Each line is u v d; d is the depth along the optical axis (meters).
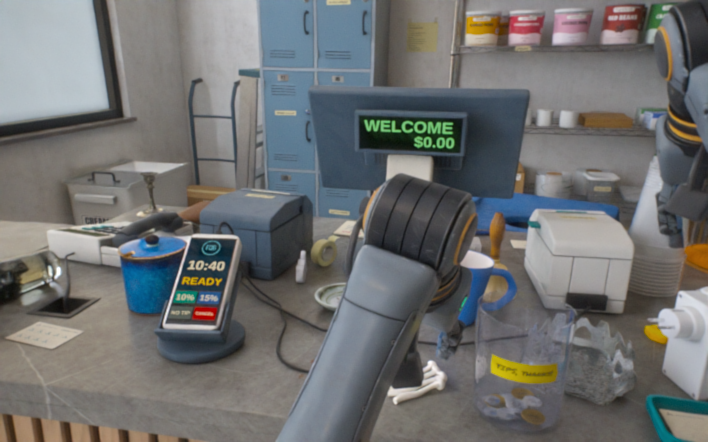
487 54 3.129
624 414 0.675
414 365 0.423
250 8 3.338
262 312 0.910
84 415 0.723
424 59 3.210
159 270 0.872
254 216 1.002
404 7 3.147
